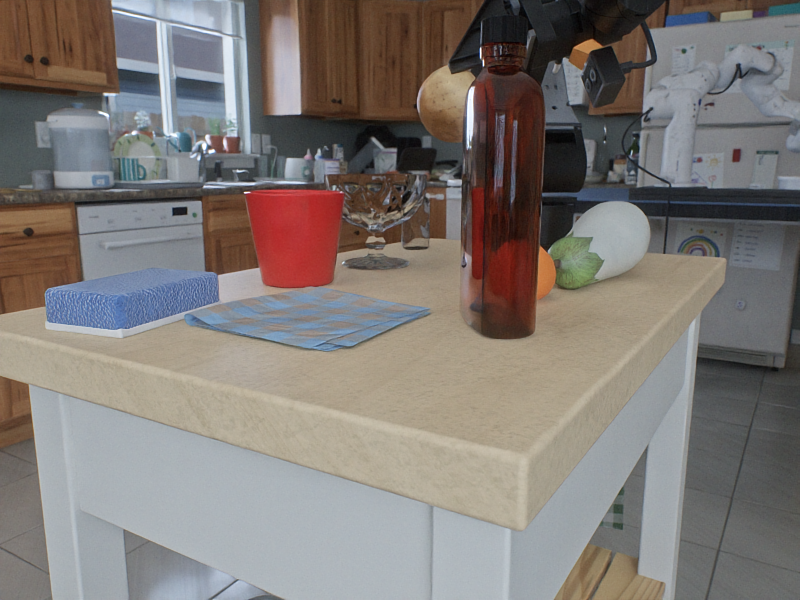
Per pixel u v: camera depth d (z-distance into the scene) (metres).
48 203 2.393
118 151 2.953
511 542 0.322
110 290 0.460
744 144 3.166
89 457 0.510
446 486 0.291
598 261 0.614
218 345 0.433
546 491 0.295
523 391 0.347
